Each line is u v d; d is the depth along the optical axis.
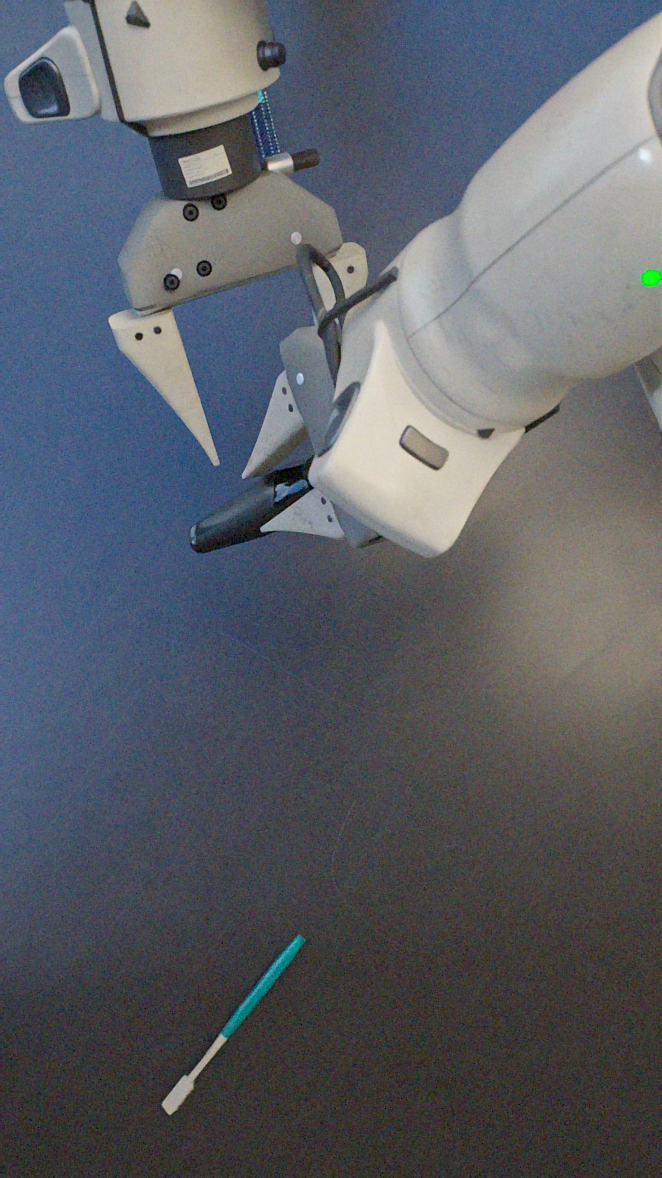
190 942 0.728
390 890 0.731
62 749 0.742
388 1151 0.714
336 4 0.795
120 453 0.762
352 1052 0.720
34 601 0.752
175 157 0.380
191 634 0.749
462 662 0.746
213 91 0.348
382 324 0.317
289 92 0.789
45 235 0.779
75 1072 0.720
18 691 0.746
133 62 0.339
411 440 0.318
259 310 0.772
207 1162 0.714
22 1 0.798
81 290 0.775
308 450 0.761
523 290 0.261
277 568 0.753
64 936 0.729
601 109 0.226
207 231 0.405
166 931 0.729
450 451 0.326
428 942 0.727
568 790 0.736
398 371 0.317
